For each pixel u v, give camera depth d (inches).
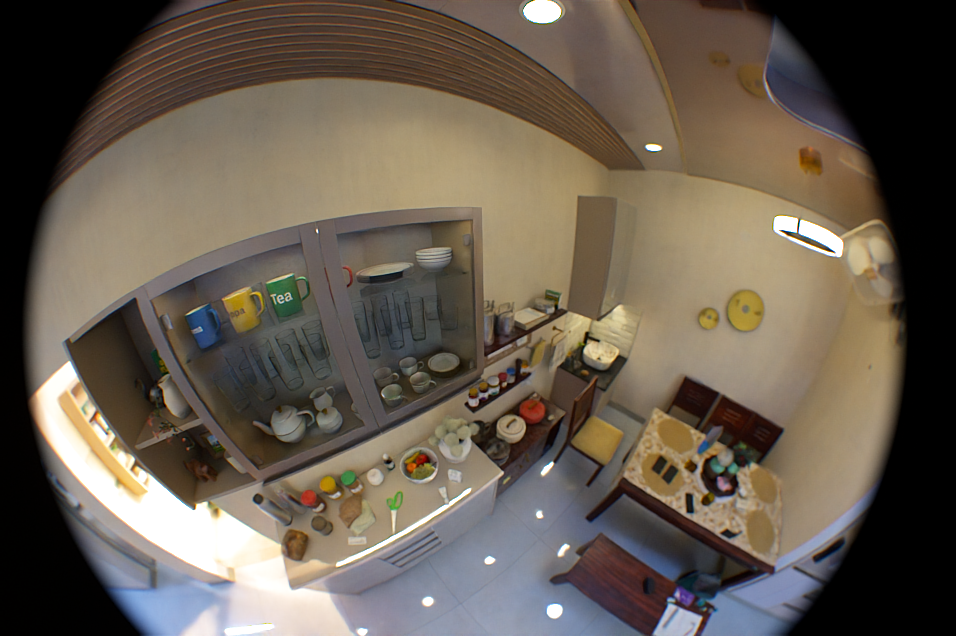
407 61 15.74
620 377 89.90
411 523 33.89
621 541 43.68
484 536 54.07
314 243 15.65
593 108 25.55
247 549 34.80
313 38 7.41
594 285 62.78
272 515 25.90
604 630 20.01
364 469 43.29
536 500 63.51
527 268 52.97
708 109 11.26
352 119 20.23
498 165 36.93
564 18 7.43
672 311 63.81
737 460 26.26
